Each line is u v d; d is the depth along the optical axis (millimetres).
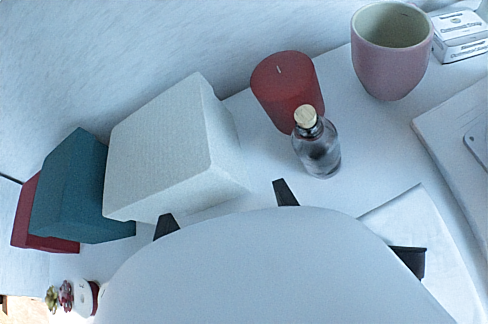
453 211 150
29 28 169
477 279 111
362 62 192
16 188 376
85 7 183
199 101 215
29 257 335
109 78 271
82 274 286
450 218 148
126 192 198
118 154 235
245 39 281
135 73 278
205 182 186
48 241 264
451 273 126
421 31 176
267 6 247
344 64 277
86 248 311
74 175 220
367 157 211
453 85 200
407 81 179
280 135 265
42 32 181
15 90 220
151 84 302
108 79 272
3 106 229
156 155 204
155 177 191
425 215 161
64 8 173
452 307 110
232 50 291
